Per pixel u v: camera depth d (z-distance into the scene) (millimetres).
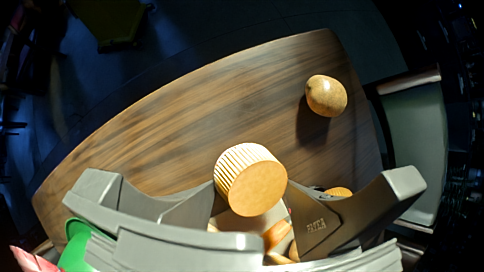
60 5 516
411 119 185
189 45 875
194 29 874
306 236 81
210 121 167
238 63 169
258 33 927
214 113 167
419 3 483
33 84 478
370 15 1080
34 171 639
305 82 179
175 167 163
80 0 274
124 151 154
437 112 124
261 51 172
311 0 977
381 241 217
